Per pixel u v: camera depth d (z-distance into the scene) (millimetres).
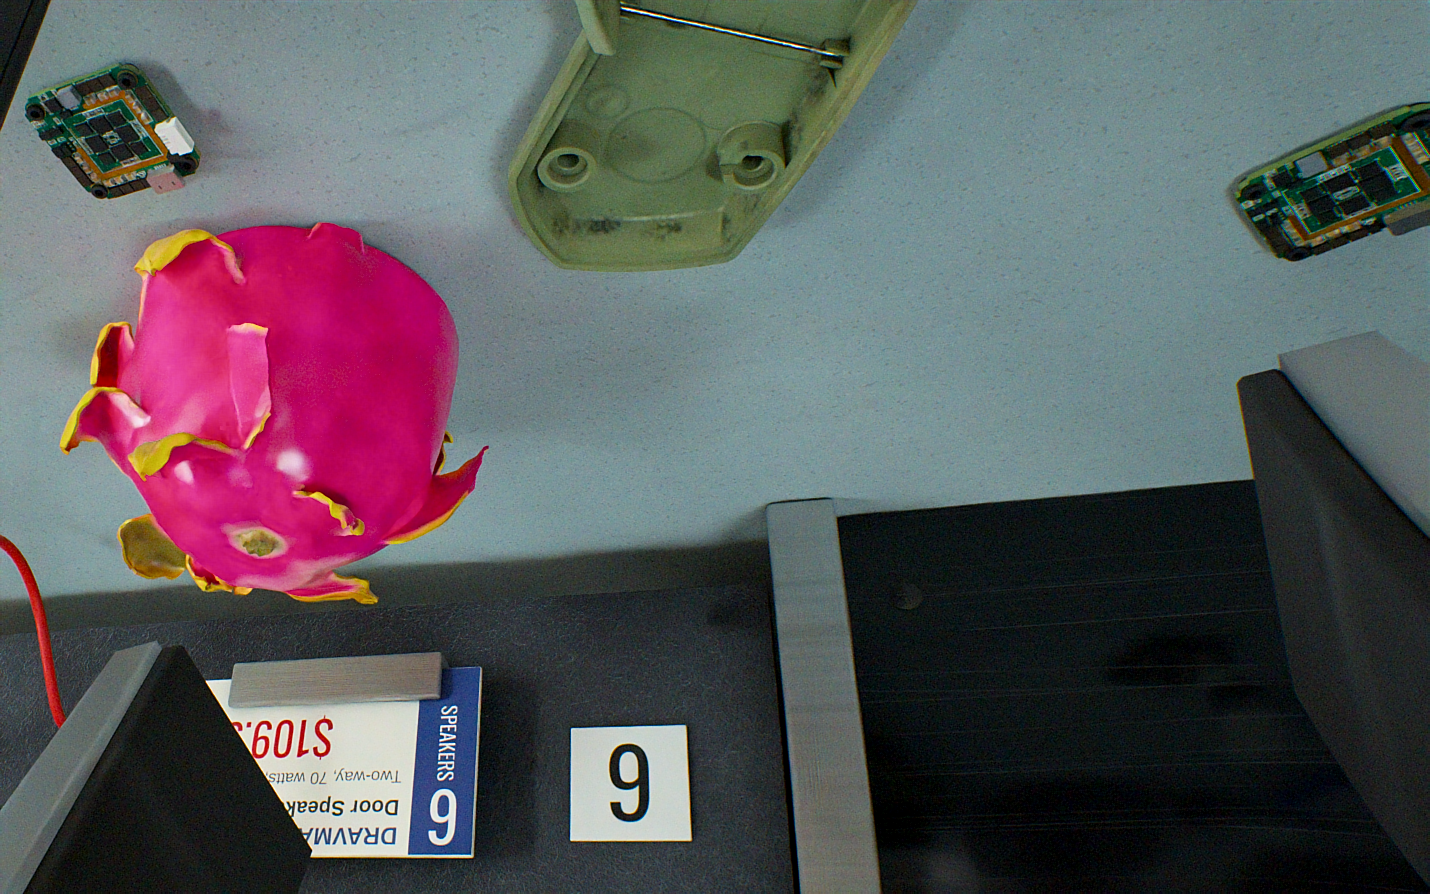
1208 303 300
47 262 337
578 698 388
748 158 279
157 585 483
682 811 357
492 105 277
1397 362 55
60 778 79
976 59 253
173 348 301
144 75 278
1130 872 310
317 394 294
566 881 358
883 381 339
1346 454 53
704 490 390
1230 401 328
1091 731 332
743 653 378
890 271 305
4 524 457
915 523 382
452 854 358
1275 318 302
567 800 371
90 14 269
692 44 255
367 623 429
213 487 293
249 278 303
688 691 377
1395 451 51
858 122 270
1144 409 335
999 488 372
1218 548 346
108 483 426
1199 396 328
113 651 460
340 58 272
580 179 277
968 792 334
